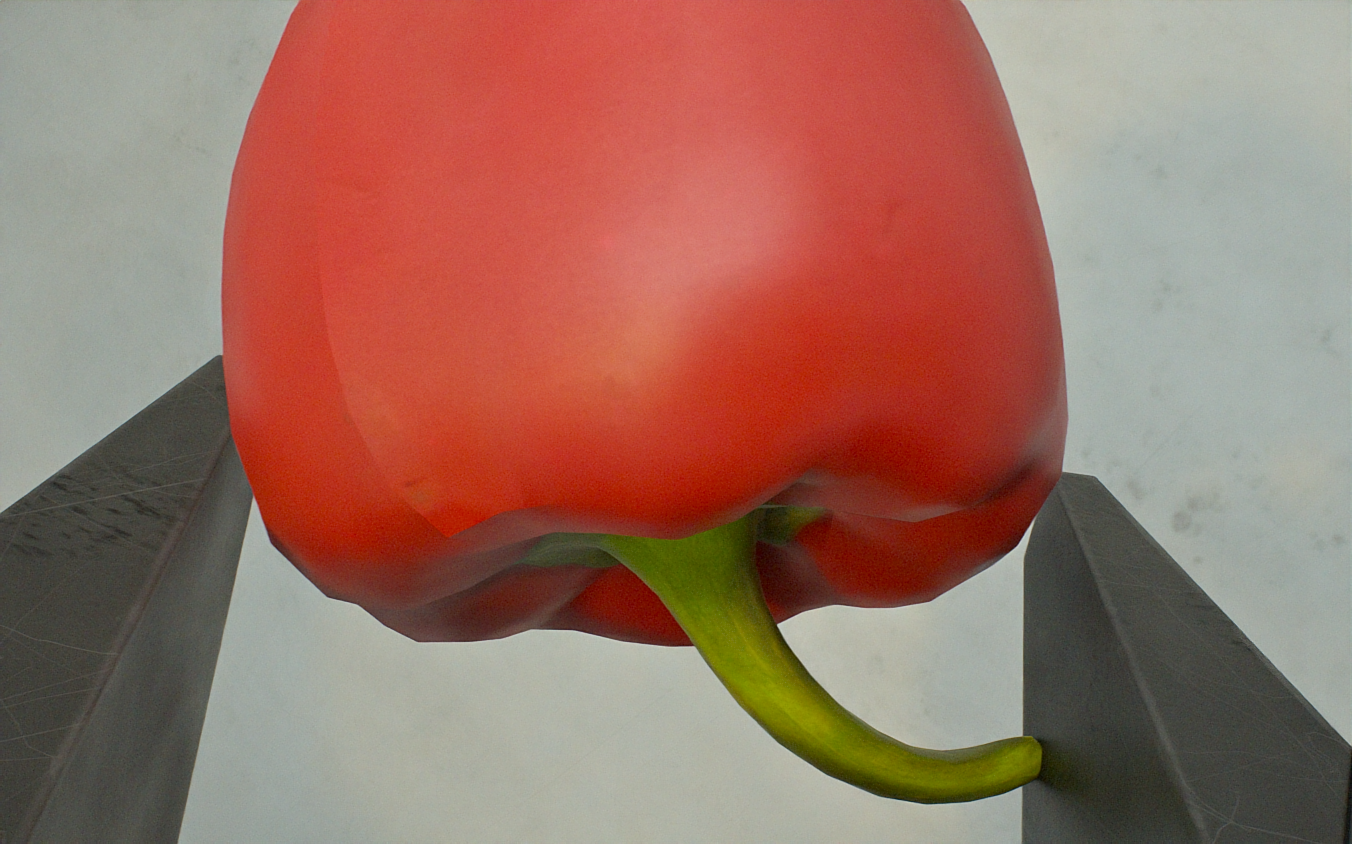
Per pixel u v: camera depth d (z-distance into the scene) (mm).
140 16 687
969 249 131
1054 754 162
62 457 662
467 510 134
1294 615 424
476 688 544
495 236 130
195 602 150
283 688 584
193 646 152
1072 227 472
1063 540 168
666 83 128
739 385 124
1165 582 159
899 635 475
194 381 164
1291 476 430
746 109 127
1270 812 130
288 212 141
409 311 132
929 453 134
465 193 132
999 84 147
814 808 478
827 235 125
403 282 132
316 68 143
